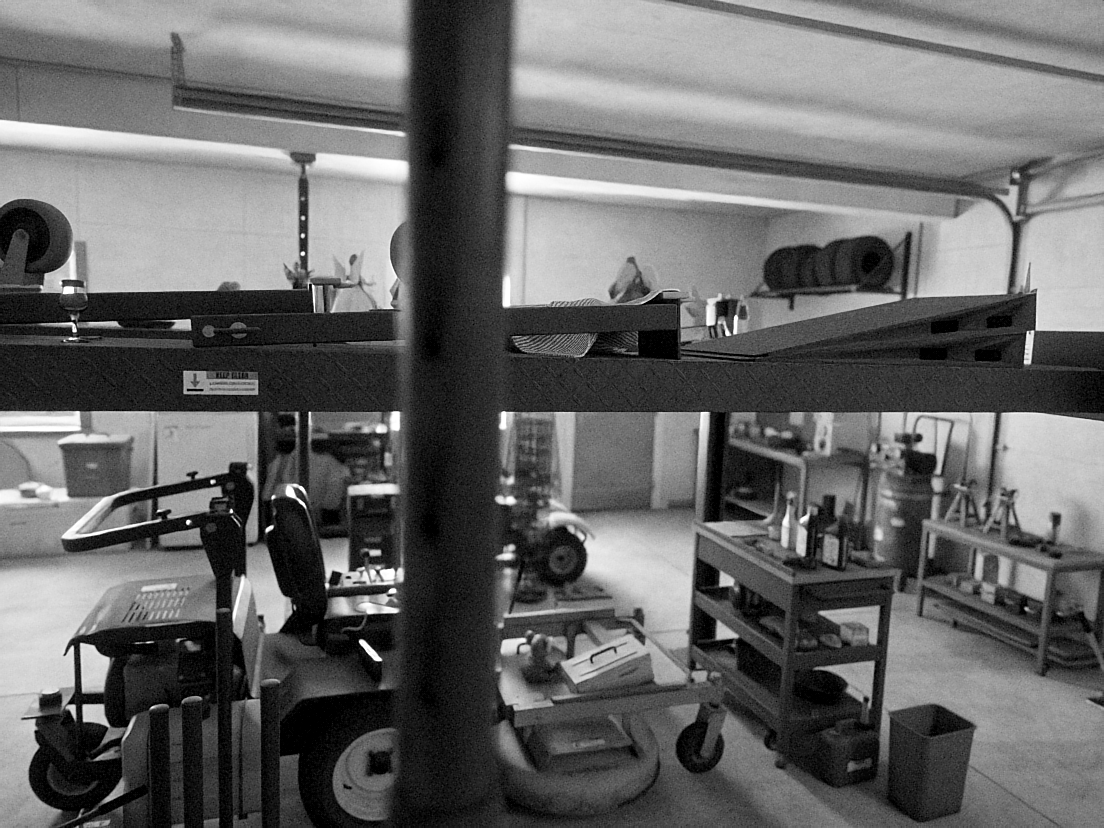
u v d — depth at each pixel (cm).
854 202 537.7
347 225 670.5
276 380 141.9
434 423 42.4
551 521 539.7
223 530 257.0
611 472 778.1
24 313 149.8
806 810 299.8
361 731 259.4
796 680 356.8
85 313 153.0
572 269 739.4
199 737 157.3
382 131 380.1
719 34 311.6
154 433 585.3
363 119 377.9
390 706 262.3
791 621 320.7
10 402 129.8
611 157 418.3
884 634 337.2
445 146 42.3
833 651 329.8
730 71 355.1
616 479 780.7
